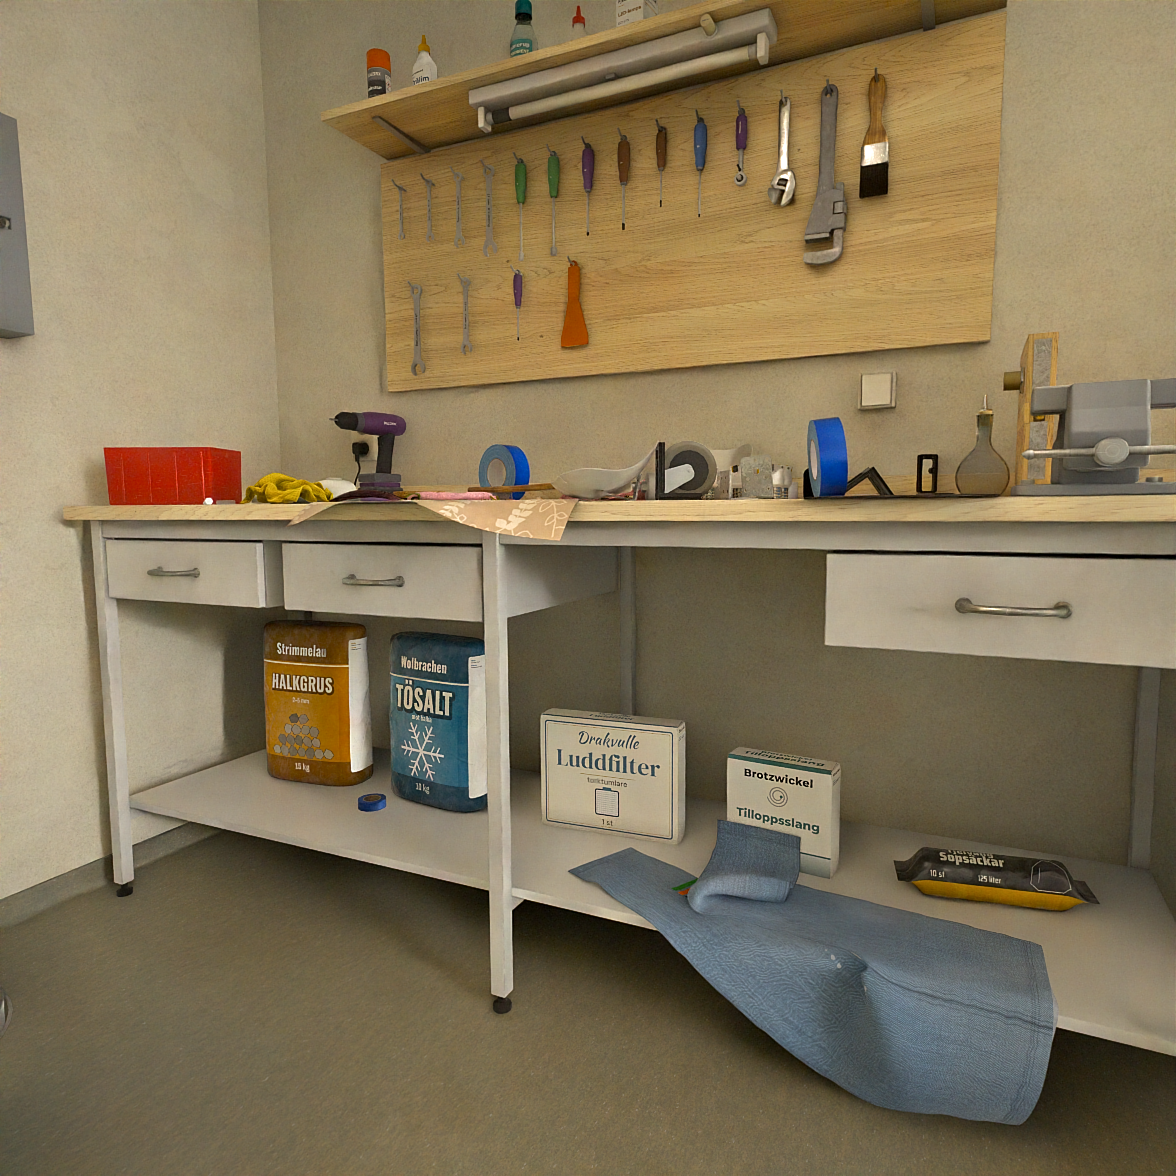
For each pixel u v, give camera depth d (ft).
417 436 7.067
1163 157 4.641
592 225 6.073
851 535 3.587
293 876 6.404
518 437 6.629
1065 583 3.255
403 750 5.988
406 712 5.945
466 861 5.005
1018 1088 3.527
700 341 5.796
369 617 7.492
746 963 4.033
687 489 4.370
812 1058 3.950
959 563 3.415
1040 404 3.038
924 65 5.029
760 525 3.759
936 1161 3.611
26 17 5.639
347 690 6.258
